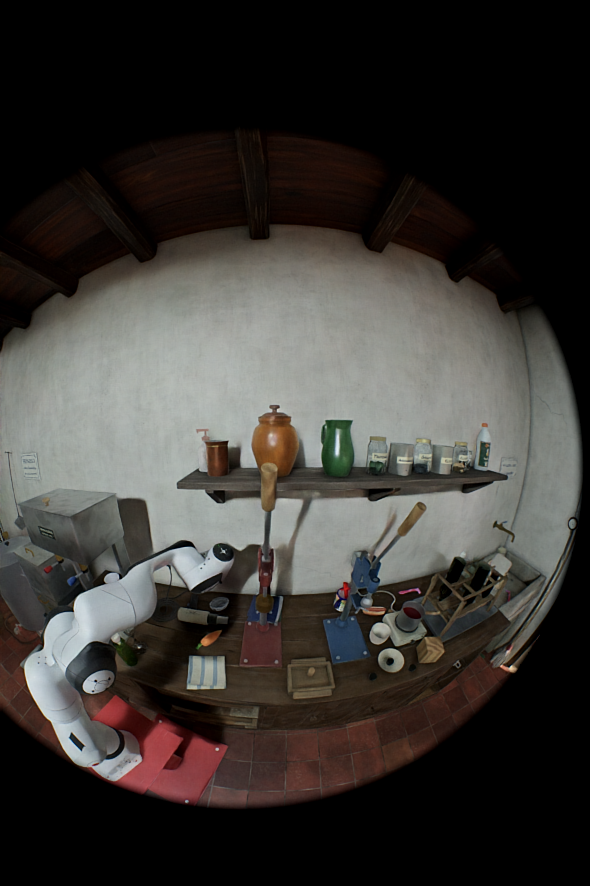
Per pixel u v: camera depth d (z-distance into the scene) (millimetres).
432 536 822
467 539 791
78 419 915
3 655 529
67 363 858
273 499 401
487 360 560
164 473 914
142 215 437
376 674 420
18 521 1085
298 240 600
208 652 637
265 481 368
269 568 587
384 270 576
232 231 617
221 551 572
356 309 659
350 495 836
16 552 688
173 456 892
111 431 904
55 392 903
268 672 539
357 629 661
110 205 277
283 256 636
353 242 558
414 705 461
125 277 721
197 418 845
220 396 815
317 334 713
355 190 271
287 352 747
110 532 685
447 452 578
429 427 721
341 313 675
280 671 539
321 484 599
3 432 1045
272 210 489
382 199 255
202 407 833
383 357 692
